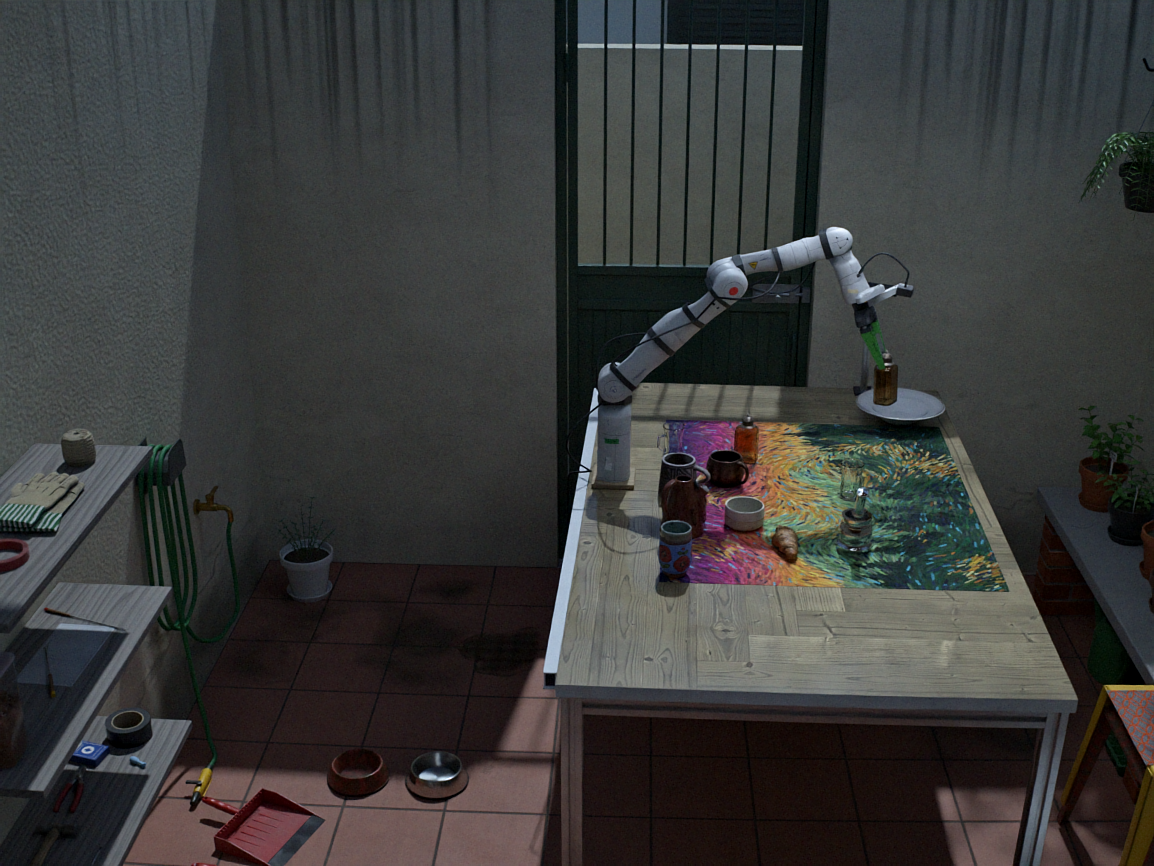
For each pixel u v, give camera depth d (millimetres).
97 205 3533
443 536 5245
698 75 5951
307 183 4738
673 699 2889
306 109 4638
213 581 4599
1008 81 4491
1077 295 4763
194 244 4343
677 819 3861
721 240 6231
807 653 3007
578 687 2895
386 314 4910
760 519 3550
